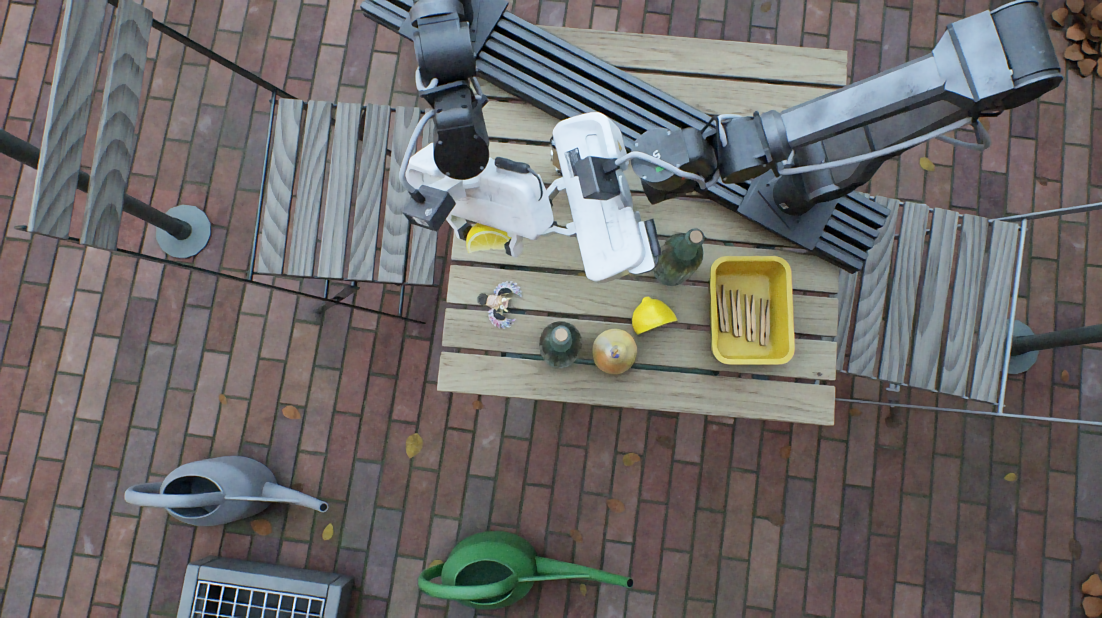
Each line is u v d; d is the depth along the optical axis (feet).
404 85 6.201
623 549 5.683
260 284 4.391
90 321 5.921
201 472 5.156
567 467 5.771
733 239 3.668
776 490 5.749
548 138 3.737
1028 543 5.696
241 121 6.154
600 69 3.702
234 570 5.321
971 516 5.725
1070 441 5.803
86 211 3.441
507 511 5.724
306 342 5.901
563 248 3.661
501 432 5.808
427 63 2.401
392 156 4.449
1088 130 6.156
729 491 5.748
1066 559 5.681
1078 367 5.883
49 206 3.277
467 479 5.770
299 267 4.356
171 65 6.221
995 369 4.280
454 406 5.832
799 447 5.793
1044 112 6.176
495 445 5.792
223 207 6.054
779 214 3.549
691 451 5.787
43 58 6.231
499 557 5.083
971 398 4.261
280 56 6.235
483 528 5.704
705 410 3.554
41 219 3.247
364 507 5.726
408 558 5.679
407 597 5.634
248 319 5.927
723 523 5.727
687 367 3.585
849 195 3.596
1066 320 5.934
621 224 2.757
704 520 5.715
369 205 4.408
